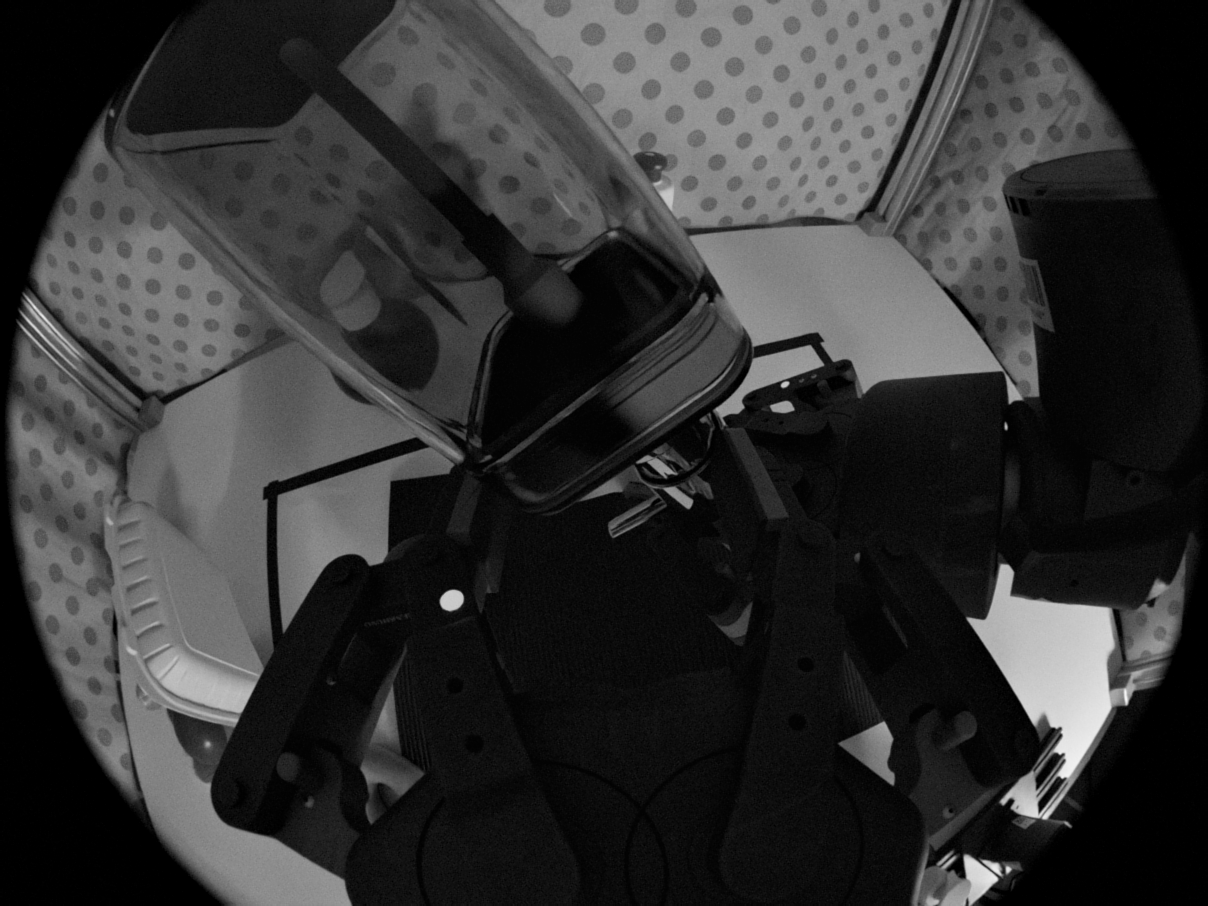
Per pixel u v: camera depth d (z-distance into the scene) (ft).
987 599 0.229
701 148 1.534
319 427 1.369
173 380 1.410
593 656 1.036
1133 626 0.775
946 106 1.192
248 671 0.694
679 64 1.154
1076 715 0.728
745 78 1.225
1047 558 0.189
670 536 0.526
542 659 1.028
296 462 1.297
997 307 1.585
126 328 1.007
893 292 1.806
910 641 0.184
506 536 0.345
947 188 1.552
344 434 1.356
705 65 1.169
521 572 1.143
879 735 0.889
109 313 0.888
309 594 0.205
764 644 0.182
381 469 1.295
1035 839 0.356
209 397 1.443
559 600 1.108
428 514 1.216
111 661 0.744
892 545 0.225
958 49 0.905
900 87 1.257
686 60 1.142
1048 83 0.616
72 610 0.610
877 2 0.853
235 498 1.213
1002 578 1.094
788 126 1.462
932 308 1.777
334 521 1.199
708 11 0.950
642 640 1.058
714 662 1.026
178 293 1.083
